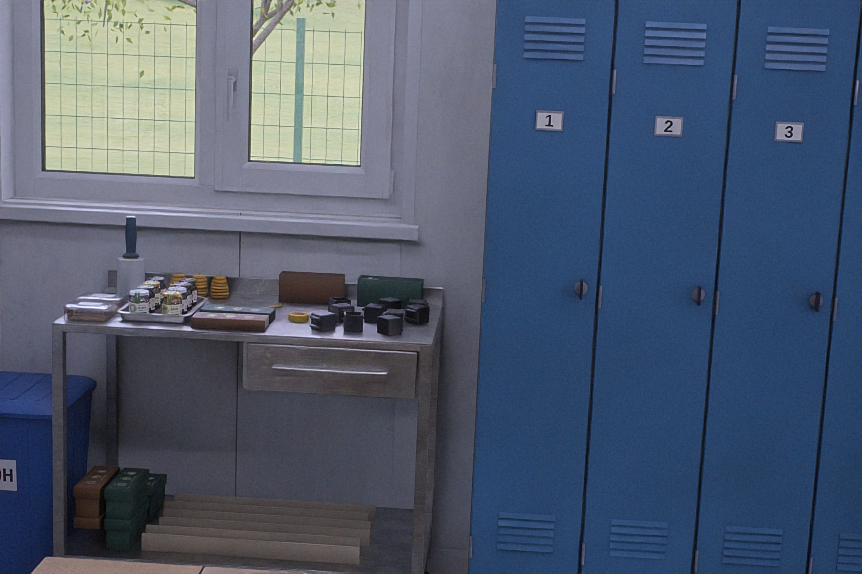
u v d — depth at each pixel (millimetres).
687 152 3532
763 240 3561
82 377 4164
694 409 3650
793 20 3459
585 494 3728
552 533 3731
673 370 3635
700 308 3602
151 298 3791
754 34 3471
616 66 3503
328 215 4163
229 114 4136
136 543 3887
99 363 4243
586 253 3592
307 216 4127
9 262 4202
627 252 3586
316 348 3640
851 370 3609
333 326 3719
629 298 3607
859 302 3576
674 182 3547
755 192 3541
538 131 3543
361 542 3936
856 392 3619
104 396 4261
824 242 3554
